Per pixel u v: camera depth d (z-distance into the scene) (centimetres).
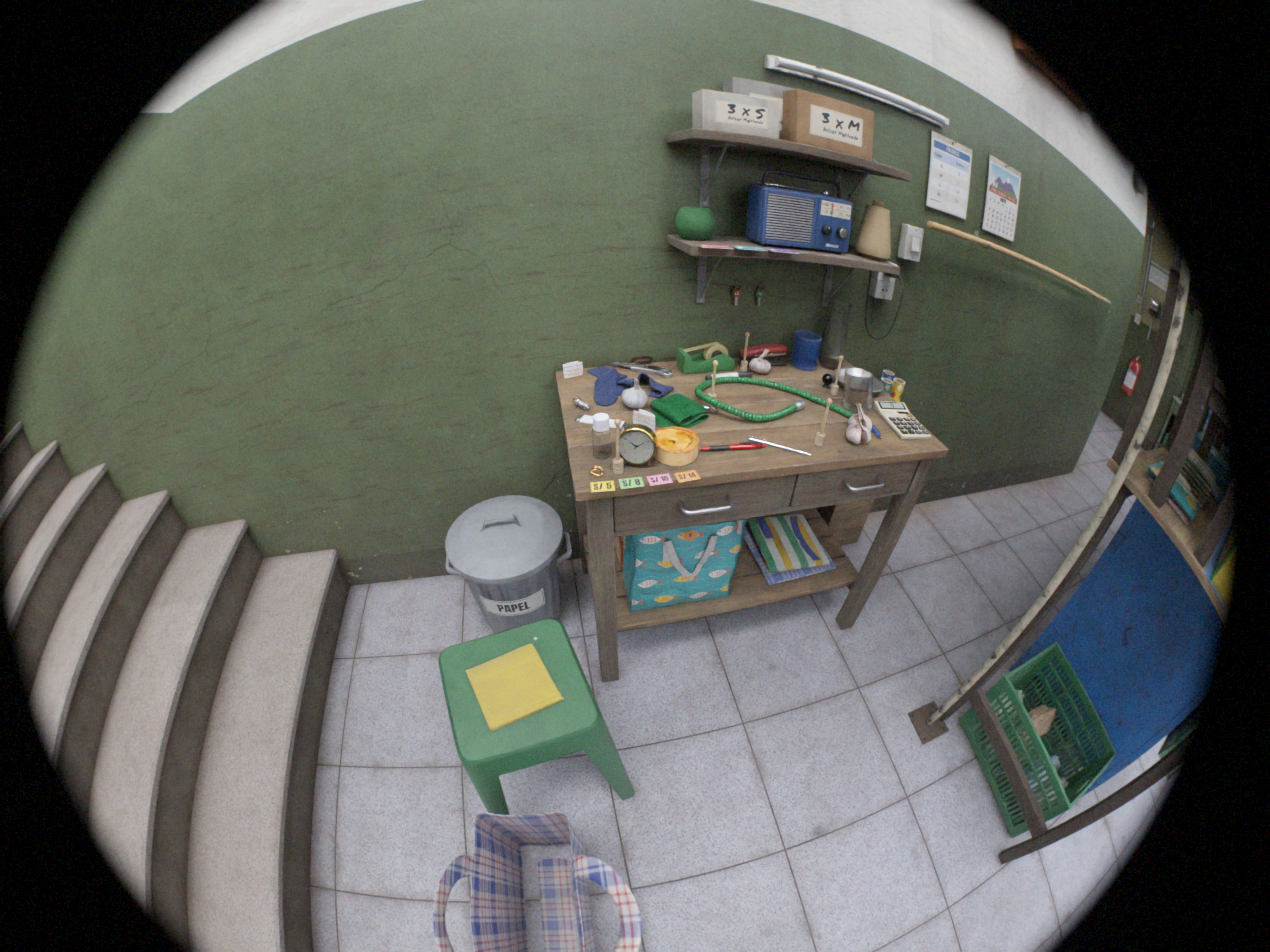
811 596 154.4
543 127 80.3
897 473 98.8
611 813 102.4
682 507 90.7
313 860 82.1
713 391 104.1
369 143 72.8
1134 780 36.2
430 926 74.6
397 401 119.3
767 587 133.7
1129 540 69.7
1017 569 154.8
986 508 186.6
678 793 106.1
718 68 73.5
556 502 153.0
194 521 125.9
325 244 86.2
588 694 83.6
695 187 95.4
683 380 116.3
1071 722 83.3
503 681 84.9
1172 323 27.9
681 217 91.7
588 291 110.3
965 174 90.5
